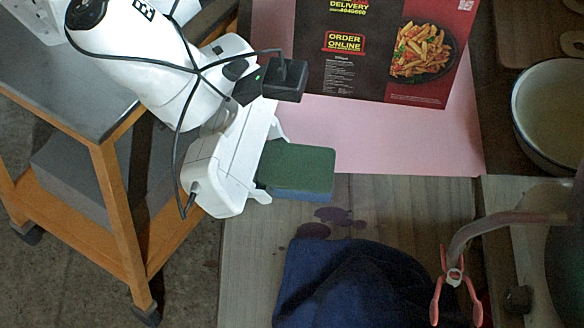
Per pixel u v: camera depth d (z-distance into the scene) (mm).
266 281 946
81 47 841
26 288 1788
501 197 882
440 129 1079
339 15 974
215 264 1838
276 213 999
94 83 1226
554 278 711
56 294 1783
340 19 980
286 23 1177
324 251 957
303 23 993
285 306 925
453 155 1056
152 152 1620
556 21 1181
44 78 1228
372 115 1088
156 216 1653
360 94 1092
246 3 1200
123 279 1600
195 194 893
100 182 1282
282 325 898
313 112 1087
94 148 1195
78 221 1639
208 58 906
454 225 999
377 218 1000
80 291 1789
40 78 1227
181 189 1692
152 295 1791
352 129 1074
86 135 1177
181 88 868
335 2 957
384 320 899
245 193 935
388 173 1036
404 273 924
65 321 1748
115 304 1775
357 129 1074
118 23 817
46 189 1668
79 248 1625
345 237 982
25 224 1776
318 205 1008
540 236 781
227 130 926
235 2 1336
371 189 1024
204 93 884
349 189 1041
